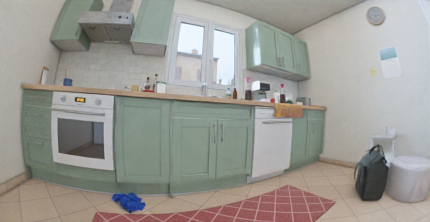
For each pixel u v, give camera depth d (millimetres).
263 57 1972
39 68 845
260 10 2185
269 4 1999
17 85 538
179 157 1199
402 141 852
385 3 906
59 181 769
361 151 1420
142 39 1381
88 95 909
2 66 321
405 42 778
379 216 432
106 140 945
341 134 1780
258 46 1988
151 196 1106
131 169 1040
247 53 2242
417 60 648
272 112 1593
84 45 1262
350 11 1519
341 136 1776
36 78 816
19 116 575
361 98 1513
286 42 2229
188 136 1252
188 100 1257
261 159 1500
